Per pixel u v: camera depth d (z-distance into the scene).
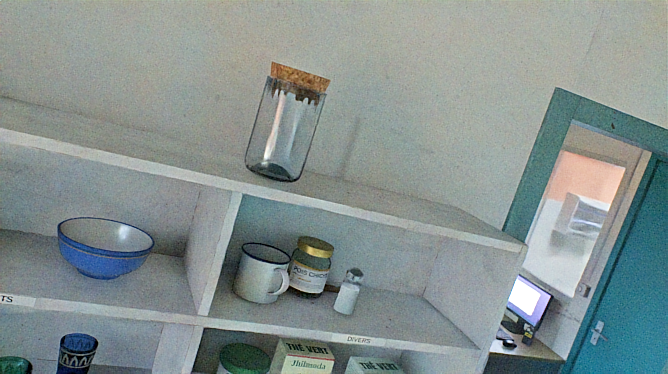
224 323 0.858
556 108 1.254
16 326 0.981
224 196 0.846
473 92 1.183
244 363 0.973
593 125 1.304
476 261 1.127
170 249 1.038
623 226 3.412
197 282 0.888
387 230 1.188
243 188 0.809
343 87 1.081
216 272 0.835
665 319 3.073
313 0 1.016
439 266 1.234
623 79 1.312
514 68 1.201
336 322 0.975
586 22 1.233
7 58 0.878
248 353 1.011
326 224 1.134
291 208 1.098
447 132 1.188
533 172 1.281
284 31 1.013
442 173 1.212
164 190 1.004
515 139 1.253
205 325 0.848
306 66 1.045
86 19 0.900
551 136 1.270
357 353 1.249
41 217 0.946
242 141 1.042
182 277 0.960
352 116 1.104
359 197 0.979
